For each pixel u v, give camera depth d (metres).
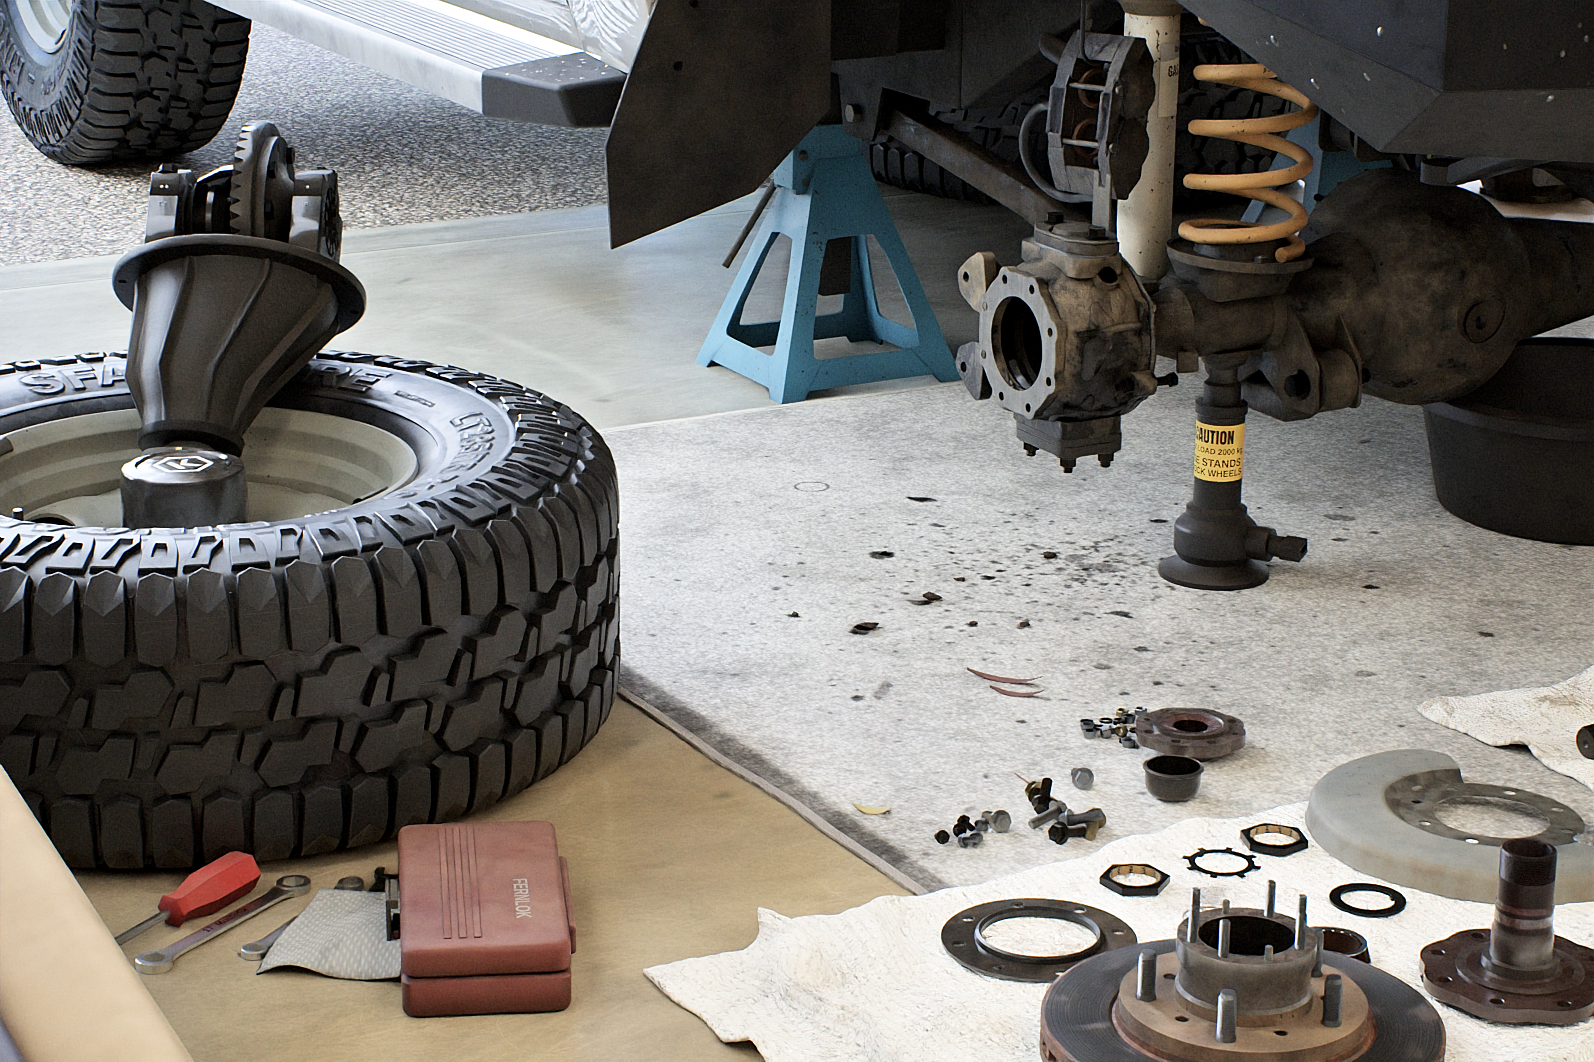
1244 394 3.810
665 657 3.524
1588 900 2.941
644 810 3.136
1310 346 3.678
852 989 2.735
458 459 3.210
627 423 4.392
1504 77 2.757
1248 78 3.563
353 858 3.023
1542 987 2.733
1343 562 3.848
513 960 2.706
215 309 3.350
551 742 3.128
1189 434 4.350
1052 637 3.594
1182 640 3.589
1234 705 3.402
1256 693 3.436
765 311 4.975
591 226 5.516
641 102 3.855
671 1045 2.672
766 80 3.925
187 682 2.902
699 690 3.431
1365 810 3.058
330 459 3.415
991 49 4.125
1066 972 2.713
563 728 3.151
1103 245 3.544
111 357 3.555
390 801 3.004
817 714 3.368
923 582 3.767
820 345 4.787
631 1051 2.661
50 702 2.891
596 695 3.204
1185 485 4.133
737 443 4.293
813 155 4.522
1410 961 2.823
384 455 3.344
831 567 3.815
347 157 6.041
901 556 3.856
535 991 2.716
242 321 3.346
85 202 5.660
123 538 2.936
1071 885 2.957
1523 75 2.759
